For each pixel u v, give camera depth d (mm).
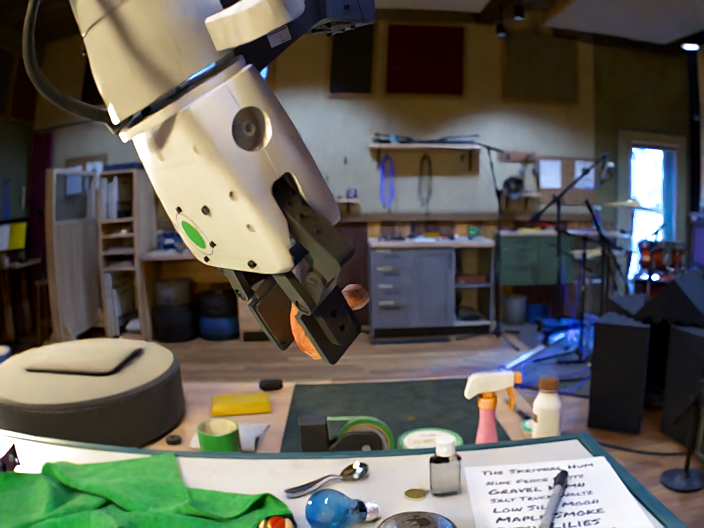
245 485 706
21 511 469
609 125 5833
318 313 295
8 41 3234
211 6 210
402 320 5018
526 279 5588
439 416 1225
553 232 5569
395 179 5402
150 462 716
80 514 484
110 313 4289
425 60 5234
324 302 297
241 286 311
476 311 5708
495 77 5477
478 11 4203
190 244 291
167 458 740
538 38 5459
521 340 5034
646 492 716
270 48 268
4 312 3848
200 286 5079
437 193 5519
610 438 2919
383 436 932
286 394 1328
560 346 4801
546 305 5956
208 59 212
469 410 1265
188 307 4698
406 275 4961
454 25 5239
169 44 194
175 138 220
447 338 5045
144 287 4416
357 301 352
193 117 210
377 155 5324
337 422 1166
